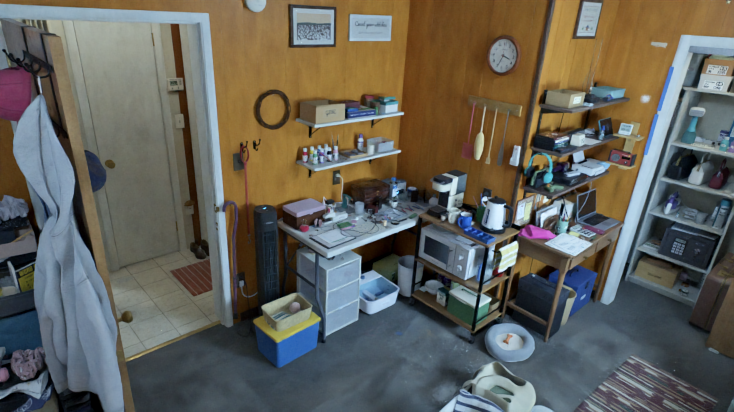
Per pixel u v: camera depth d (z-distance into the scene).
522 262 3.736
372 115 3.399
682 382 3.137
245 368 3.027
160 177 4.005
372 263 4.276
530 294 3.494
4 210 2.135
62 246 1.660
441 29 3.399
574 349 3.382
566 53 3.090
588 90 3.218
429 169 3.799
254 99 2.944
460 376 3.066
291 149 3.261
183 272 4.018
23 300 2.094
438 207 3.471
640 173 3.501
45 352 1.828
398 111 3.603
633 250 4.577
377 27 3.396
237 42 2.751
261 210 3.038
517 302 3.598
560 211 3.710
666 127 3.385
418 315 3.647
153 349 3.141
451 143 3.573
